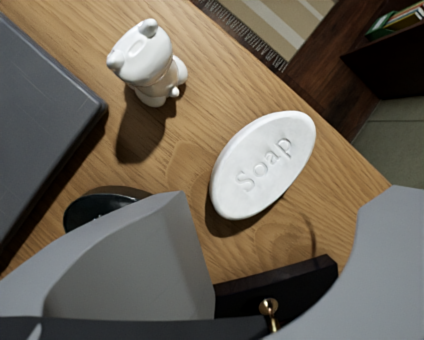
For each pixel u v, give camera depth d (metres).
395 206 0.060
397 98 0.947
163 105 0.212
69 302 0.052
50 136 0.175
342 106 1.022
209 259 0.216
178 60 0.194
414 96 0.864
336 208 0.228
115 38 0.208
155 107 0.199
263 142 0.194
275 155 0.196
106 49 0.207
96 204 0.180
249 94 0.220
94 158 0.206
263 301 0.197
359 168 0.231
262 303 0.197
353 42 1.028
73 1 0.204
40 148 0.175
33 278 0.052
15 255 0.198
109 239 0.069
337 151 0.228
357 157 0.231
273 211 0.222
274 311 0.193
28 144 0.174
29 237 0.200
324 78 1.013
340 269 0.229
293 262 0.224
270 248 0.222
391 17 0.871
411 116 0.809
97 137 0.206
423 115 0.762
